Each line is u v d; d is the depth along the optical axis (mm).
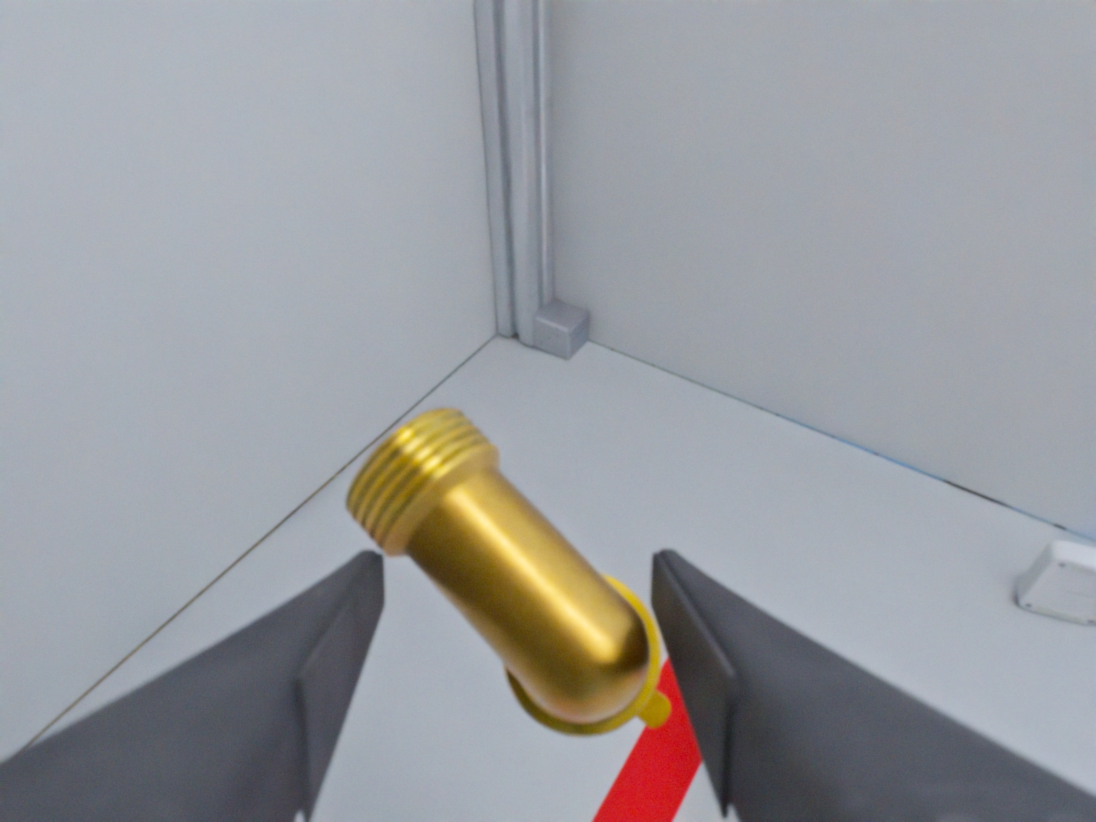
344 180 350
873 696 80
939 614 360
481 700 332
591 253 470
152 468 321
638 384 484
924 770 66
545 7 379
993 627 355
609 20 372
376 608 129
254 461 371
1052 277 326
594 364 499
